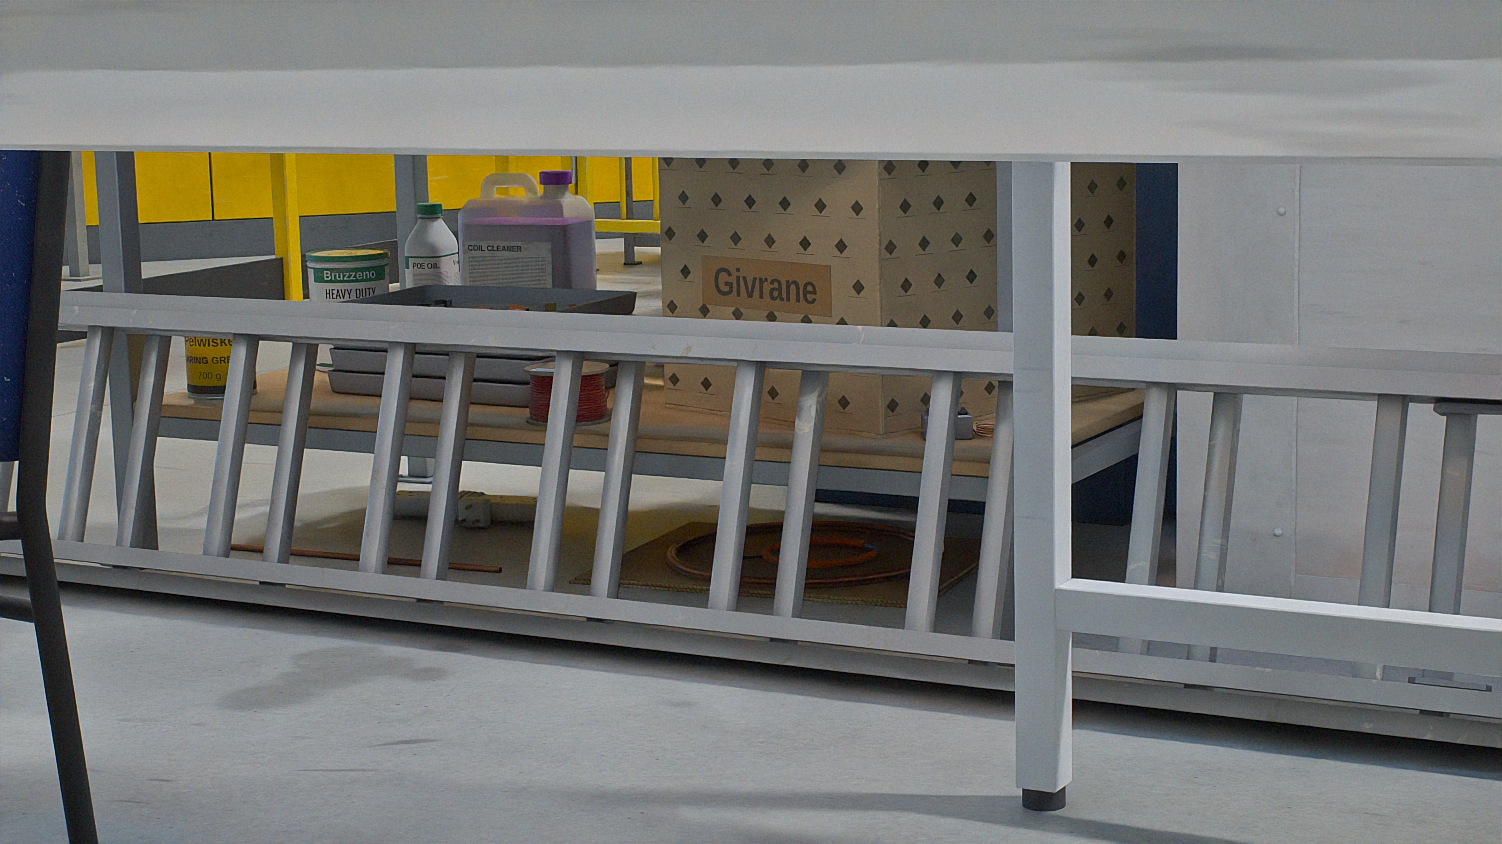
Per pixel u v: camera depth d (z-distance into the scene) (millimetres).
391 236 8284
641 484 4159
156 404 3471
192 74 596
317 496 4121
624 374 3116
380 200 8258
